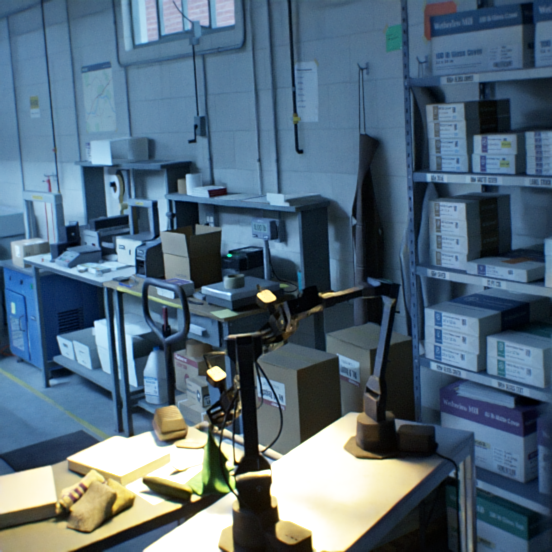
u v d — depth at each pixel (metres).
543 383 3.379
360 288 2.811
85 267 6.331
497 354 3.548
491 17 3.436
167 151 6.611
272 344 2.902
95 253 6.582
